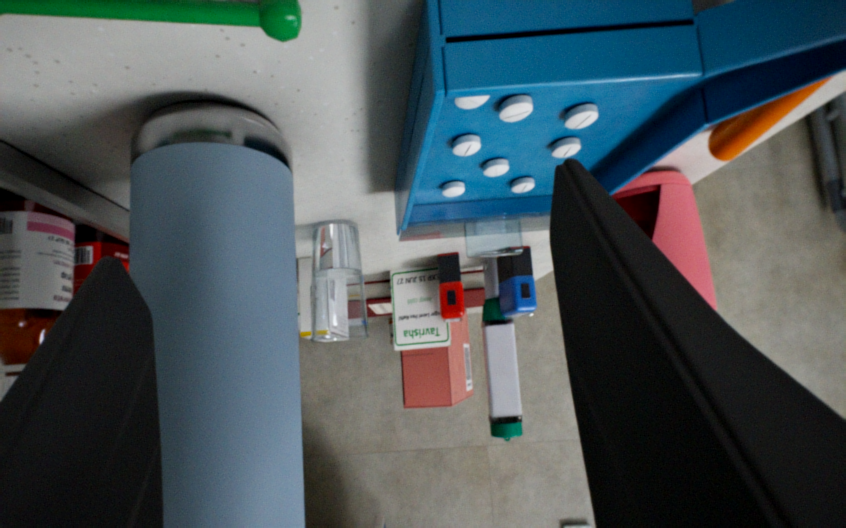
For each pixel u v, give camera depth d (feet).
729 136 0.805
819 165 4.297
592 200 0.183
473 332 4.362
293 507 0.649
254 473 0.599
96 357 0.211
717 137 0.836
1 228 0.875
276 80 0.635
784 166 4.321
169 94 0.647
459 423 4.269
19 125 0.693
